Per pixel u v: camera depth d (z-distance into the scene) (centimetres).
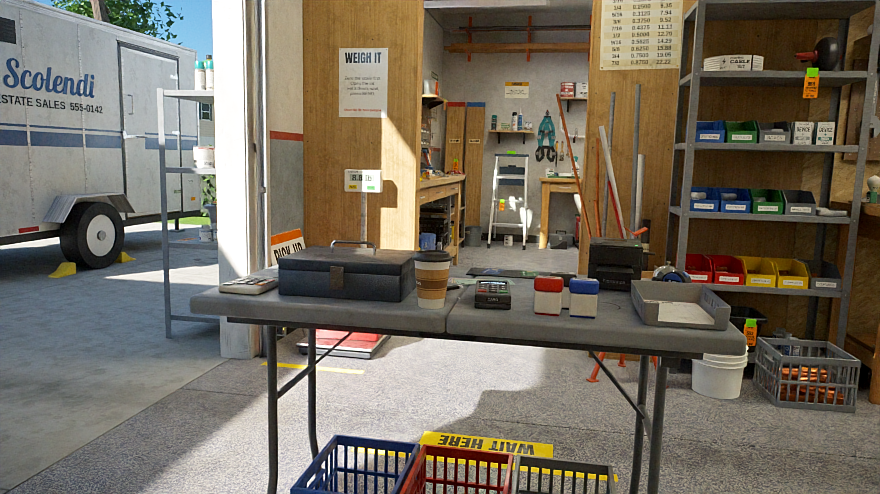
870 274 333.0
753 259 330.8
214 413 258.0
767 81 309.8
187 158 716.5
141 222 642.7
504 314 135.2
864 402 288.9
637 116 325.9
